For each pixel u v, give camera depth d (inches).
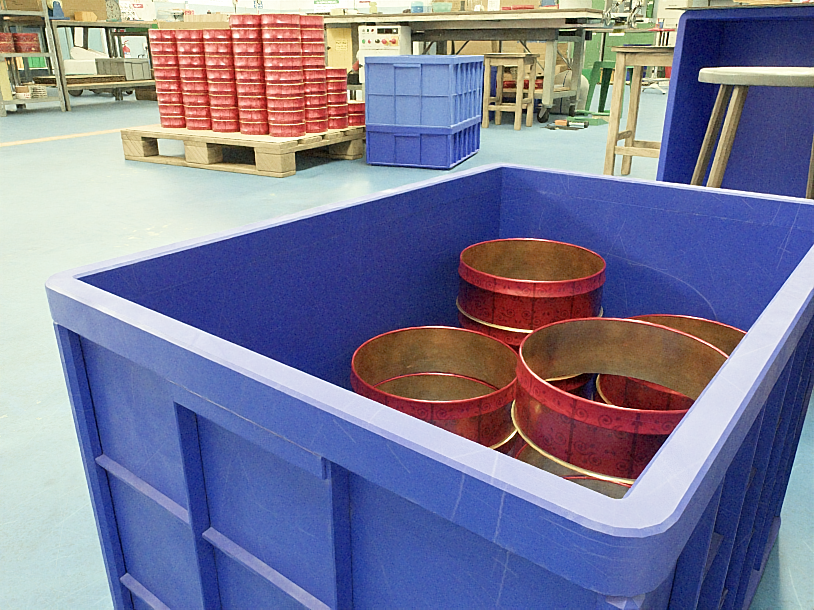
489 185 33.54
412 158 120.92
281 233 23.16
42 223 83.64
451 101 114.72
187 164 121.93
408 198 28.47
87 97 281.36
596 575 8.79
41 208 91.27
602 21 173.74
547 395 19.13
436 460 9.99
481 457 9.93
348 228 25.87
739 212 27.82
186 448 15.47
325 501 13.23
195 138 118.86
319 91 120.92
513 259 33.77
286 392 11.91
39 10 215.13
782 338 14.03
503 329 28.37
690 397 22.84
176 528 18.00
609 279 32.32
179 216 87.19
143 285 19.37
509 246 33.49
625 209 30.81
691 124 64.97
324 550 13.78
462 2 189.13
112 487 19.99
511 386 23.89
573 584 9.86
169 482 17.43
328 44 222.56
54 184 106.89
